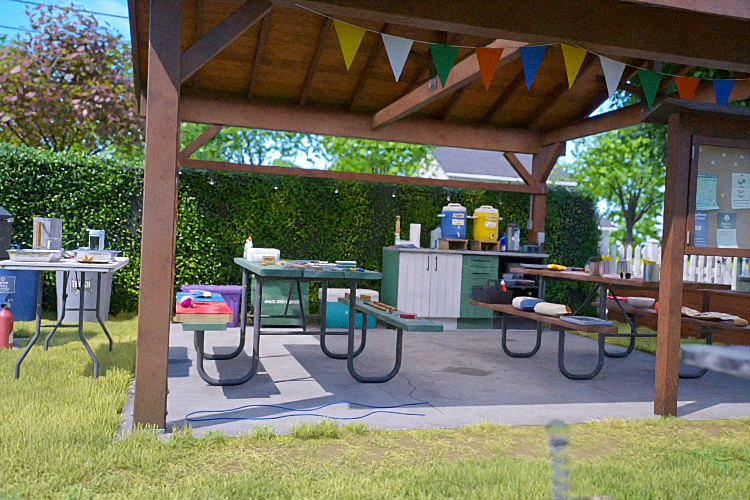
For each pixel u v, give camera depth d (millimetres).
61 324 4025
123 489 2440
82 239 6969
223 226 7417
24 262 3836
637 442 3311
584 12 3678
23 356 3980
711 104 3858
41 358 4578
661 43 3827
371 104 7477
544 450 3133
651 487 2596
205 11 5902
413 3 3391
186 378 4288
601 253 8821
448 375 4770
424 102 5844
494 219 7451
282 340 6039
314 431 3128
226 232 7369
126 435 2894
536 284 7679
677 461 3045
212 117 6891
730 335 6801
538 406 3966
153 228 3054
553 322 4710
